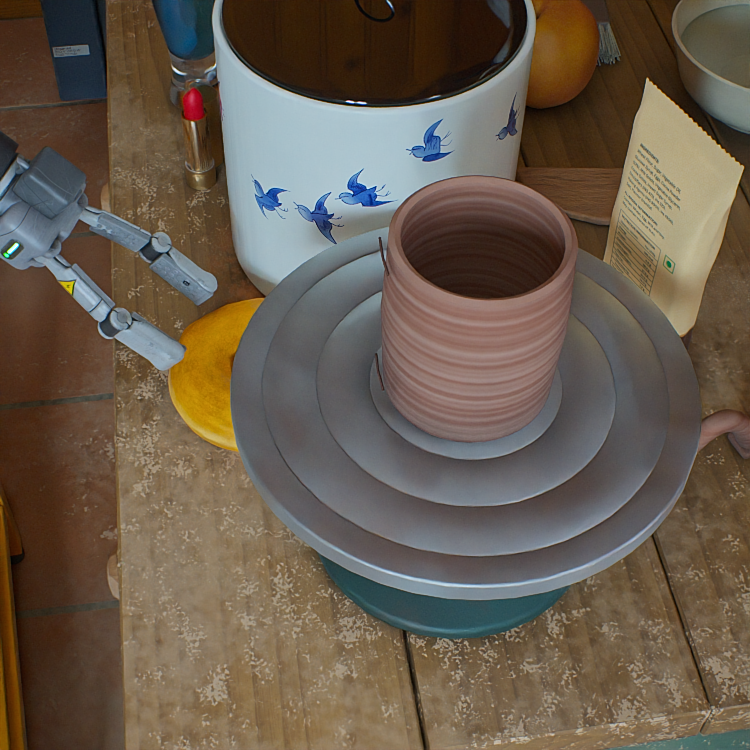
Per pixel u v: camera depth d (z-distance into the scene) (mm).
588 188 833
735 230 820
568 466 557
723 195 604
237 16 665
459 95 629
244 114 662
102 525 1608
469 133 650
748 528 672
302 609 636
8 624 1364
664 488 550
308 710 601
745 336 760
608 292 625
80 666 1482
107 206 966
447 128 638
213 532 664
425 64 641
